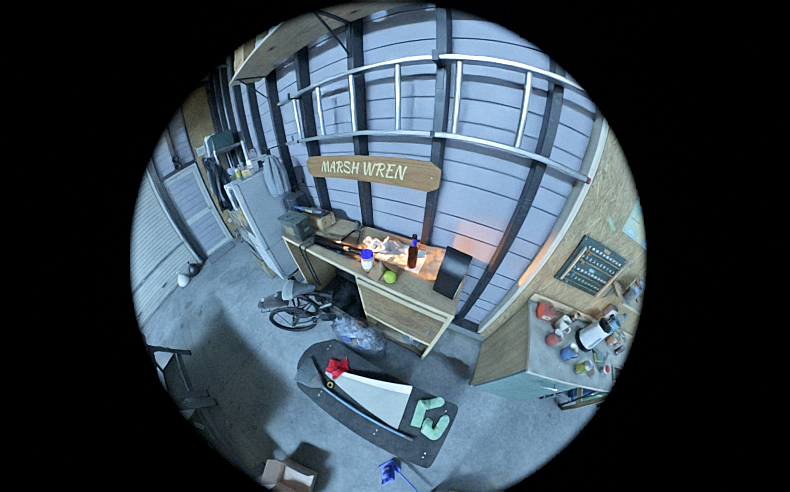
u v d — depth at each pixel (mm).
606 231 402
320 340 1571
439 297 818
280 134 1156
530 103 391
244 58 391
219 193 1432
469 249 1075
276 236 1597
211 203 2349
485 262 1064
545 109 360
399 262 1008
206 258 2552
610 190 307
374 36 430
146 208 988
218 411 780
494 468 565
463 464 670
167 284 1680
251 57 370
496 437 790
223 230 2833
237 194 1064
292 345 1503
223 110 1325
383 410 890
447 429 761
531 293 880
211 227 2542
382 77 613
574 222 511
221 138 1222
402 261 1014
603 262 462
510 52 266
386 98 702
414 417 844
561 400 824
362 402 930
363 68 490
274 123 1047
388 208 1218
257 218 1327
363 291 1055
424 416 849
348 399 944
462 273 681
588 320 655
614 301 476
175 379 673
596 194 371
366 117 825
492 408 1002
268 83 767
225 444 486
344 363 1130
